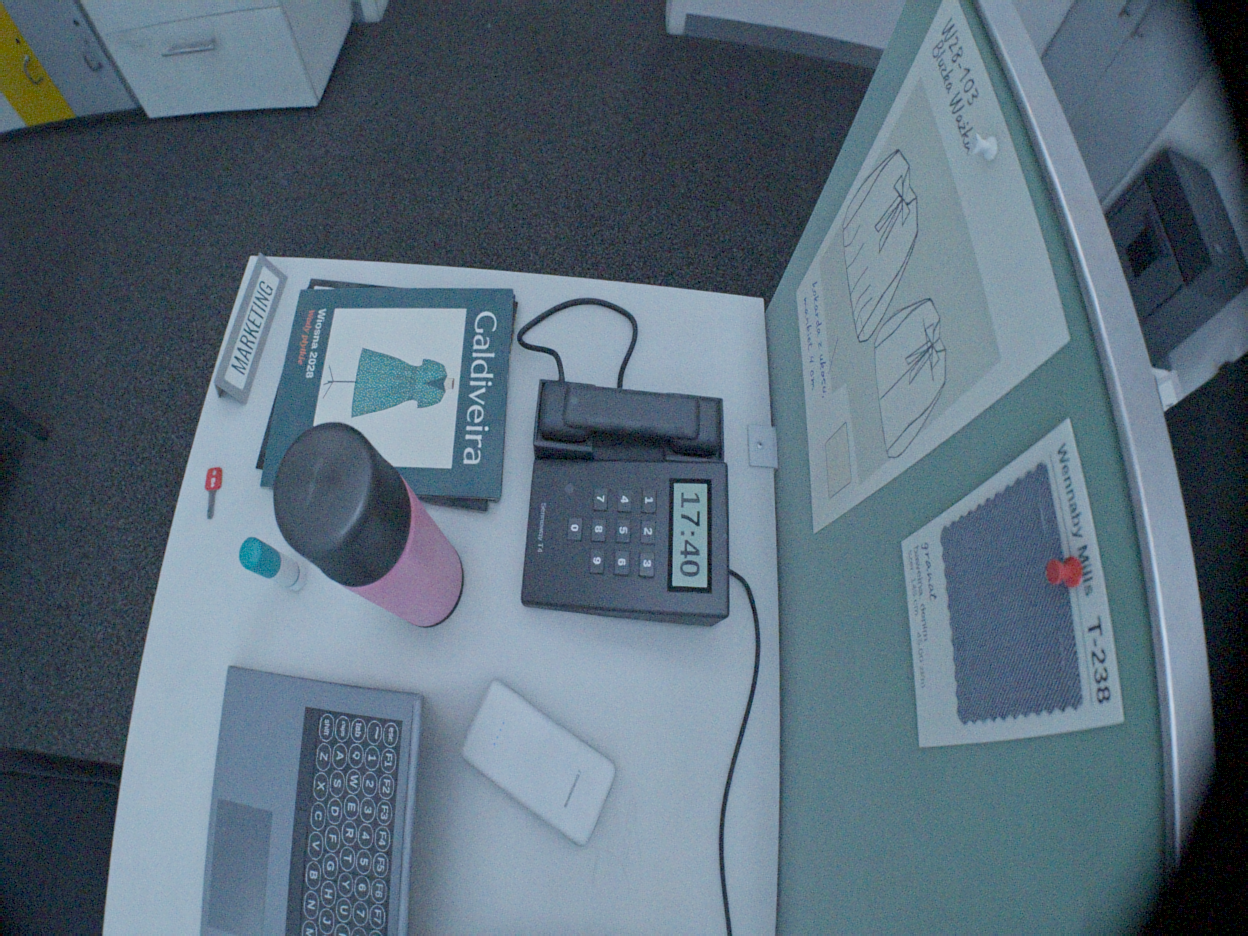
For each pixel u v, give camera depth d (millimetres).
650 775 480
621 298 651
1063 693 179
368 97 1824
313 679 501
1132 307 179
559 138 1735
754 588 536
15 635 1192
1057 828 169
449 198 1655
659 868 452
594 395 530
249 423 601
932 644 280
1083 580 177
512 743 476
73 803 538
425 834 462
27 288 1596
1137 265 1297
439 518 563
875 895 296
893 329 353
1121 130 1290
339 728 483
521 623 528
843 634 395
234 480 577
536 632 525
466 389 595
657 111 1778
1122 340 174
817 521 462
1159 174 1186
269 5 1458
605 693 505
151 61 1600
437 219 1628
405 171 1697
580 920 438
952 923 220
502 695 490
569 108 1783
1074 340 192
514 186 1667
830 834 370
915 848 266
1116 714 150
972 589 250
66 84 1646
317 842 447
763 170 1691
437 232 1611
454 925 436
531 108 1785
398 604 408
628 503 521
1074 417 191
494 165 1698
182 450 1382
